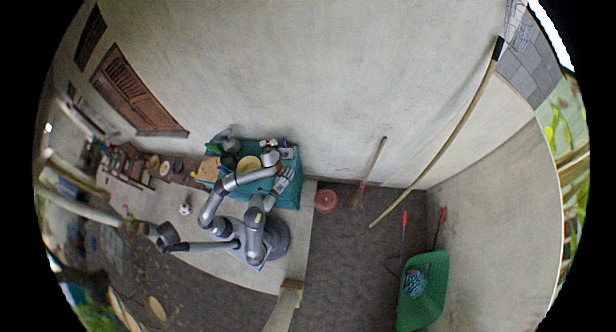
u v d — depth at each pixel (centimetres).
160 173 159.1
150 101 86.5
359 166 151.0
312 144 125.3
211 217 83.1
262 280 153.4
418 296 110.8
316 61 60.0
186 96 82.2
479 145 82.5
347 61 57.8
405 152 115.4
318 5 37.0
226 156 103.0
